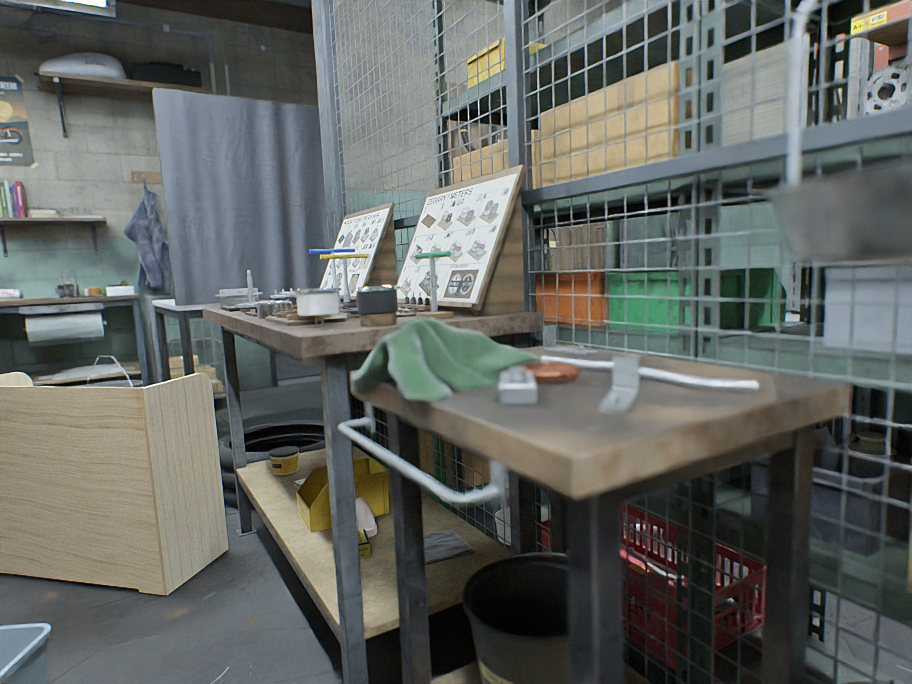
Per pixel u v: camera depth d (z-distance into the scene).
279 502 1.825
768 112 2.847
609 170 1.172
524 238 1.326
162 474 1.768
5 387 1.830
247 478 2.055
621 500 0.582
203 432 1.947
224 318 1.699
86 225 4.276
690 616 1.091
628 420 0.606
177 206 2.700
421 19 2.490
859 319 0.861
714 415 0.611
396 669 1.417
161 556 1.768
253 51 4.748
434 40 1.674
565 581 1.070
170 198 2.683
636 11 1.058
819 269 1.186
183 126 2.685
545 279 1.463
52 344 4.237
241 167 2.842
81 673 1.452
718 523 1.022
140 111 4.383
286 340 1.093
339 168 2.324
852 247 0.354
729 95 3.010
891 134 0.690
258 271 2.941
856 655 1.397
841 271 0.868
